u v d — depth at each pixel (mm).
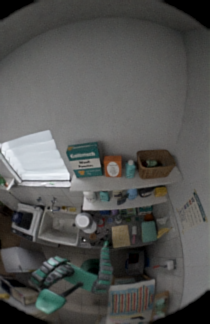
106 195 855
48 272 399
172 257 487
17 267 595
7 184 932
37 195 1275
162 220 781
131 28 206
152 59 325
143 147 708
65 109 546
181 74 339
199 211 378
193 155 479
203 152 384
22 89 431
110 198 949
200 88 280
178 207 627
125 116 569
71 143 705
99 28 223
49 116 571
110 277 408
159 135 635
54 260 536
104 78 430
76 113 565
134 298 363
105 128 627
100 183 688
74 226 1445
